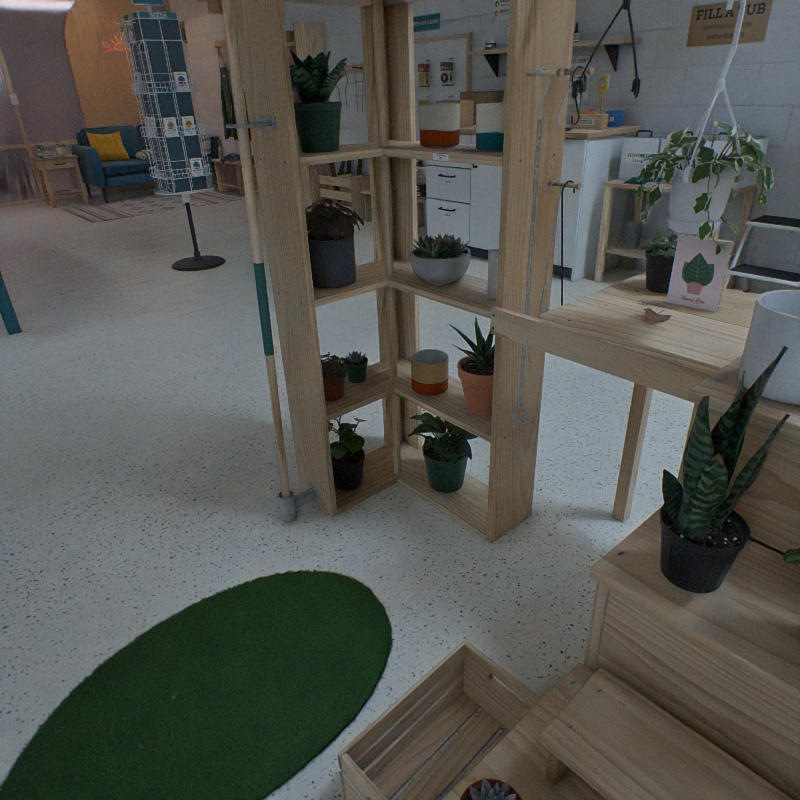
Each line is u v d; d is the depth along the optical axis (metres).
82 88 7.526
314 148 1.456
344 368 1.768
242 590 1.587
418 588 1.576
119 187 8.183
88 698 1.314
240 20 1.336
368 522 1.822
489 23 4.336
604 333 1.172
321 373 1.628
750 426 0.791
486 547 1.706
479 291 1.550
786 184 3.266
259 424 2.380
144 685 1.342
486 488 1.921
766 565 0.796
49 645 1.456
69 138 11.201
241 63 1.391
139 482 2.054
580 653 1.381
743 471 0.702
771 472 0.790
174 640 1.450
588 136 3.447
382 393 1.810
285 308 1.629
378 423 2.353
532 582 1.581
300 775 1.159
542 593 1.546
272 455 2.175
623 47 3.680
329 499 1.824
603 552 1.670
